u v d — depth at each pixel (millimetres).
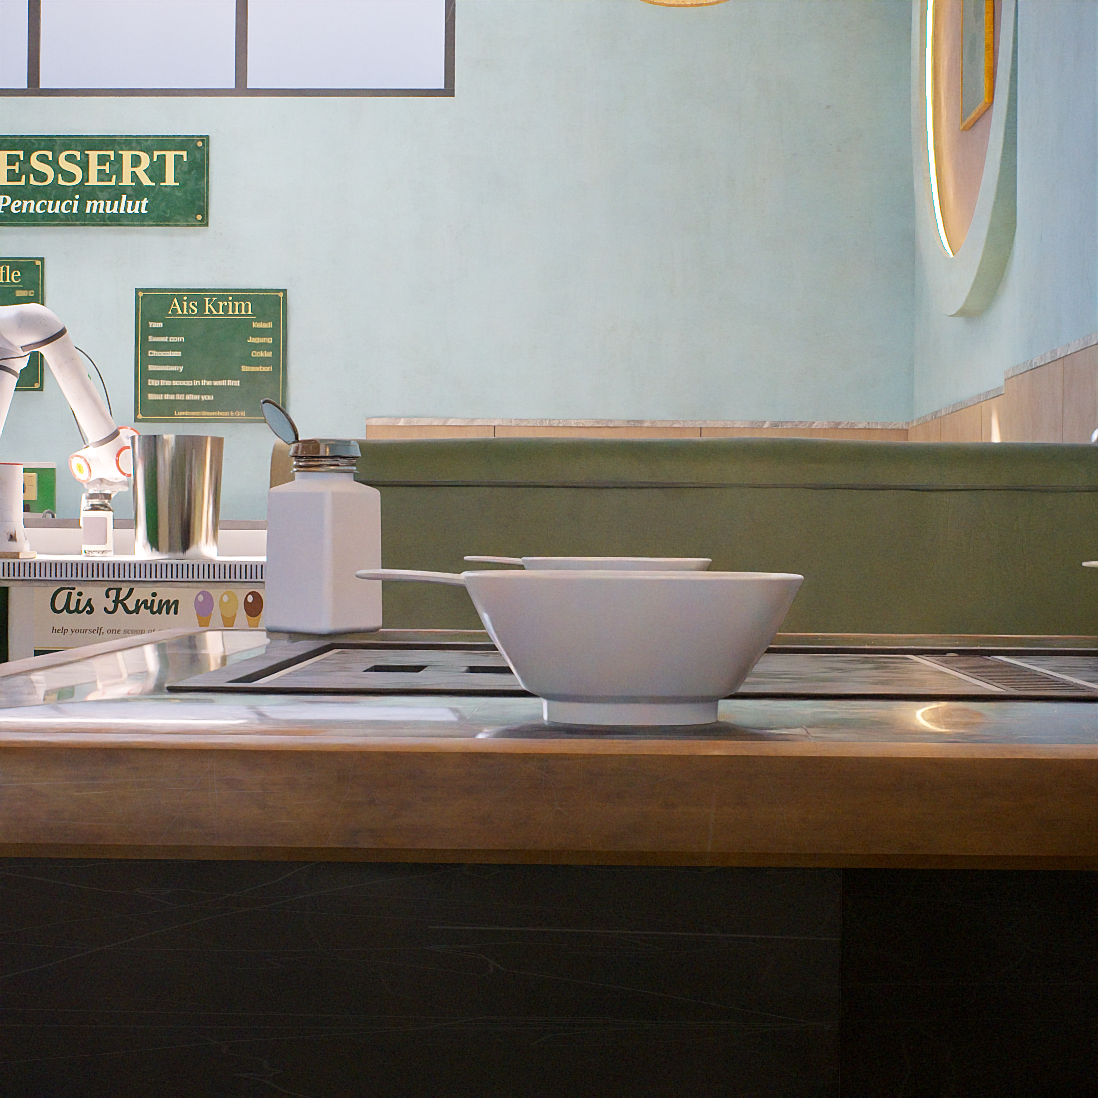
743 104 6804
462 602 2139
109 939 635
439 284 6834
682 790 618
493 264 6829
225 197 6850
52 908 635
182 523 5024
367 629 1339
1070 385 4045
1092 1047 764
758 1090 630
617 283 6819
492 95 6825
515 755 620
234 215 6850
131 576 4924
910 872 766
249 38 6911
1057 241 4264
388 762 620
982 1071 765
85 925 635
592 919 631
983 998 765
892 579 2132
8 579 4981
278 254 6847
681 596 672
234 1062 634
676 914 630
